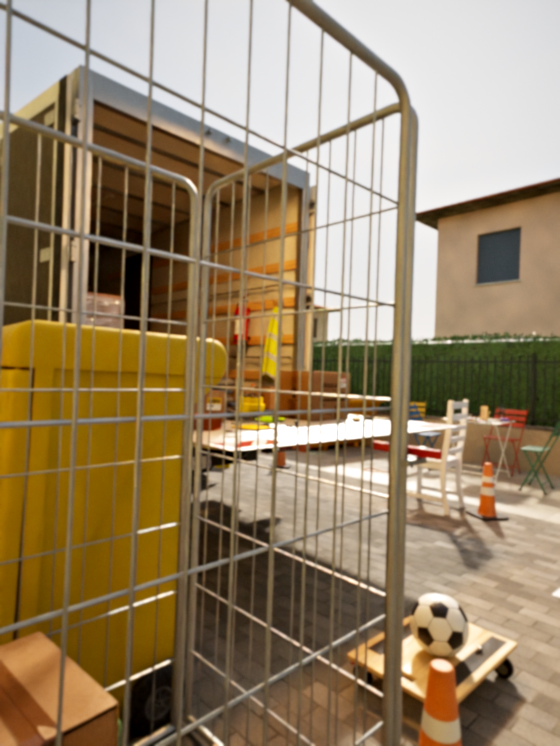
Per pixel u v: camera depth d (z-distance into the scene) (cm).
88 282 818.2
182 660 58.3
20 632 132.7
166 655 164.8
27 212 334.5
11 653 88.5
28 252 331.7
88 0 49.5
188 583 270.5
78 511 143.4
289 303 468.3
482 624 237.8
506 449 673.8
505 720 172.2
